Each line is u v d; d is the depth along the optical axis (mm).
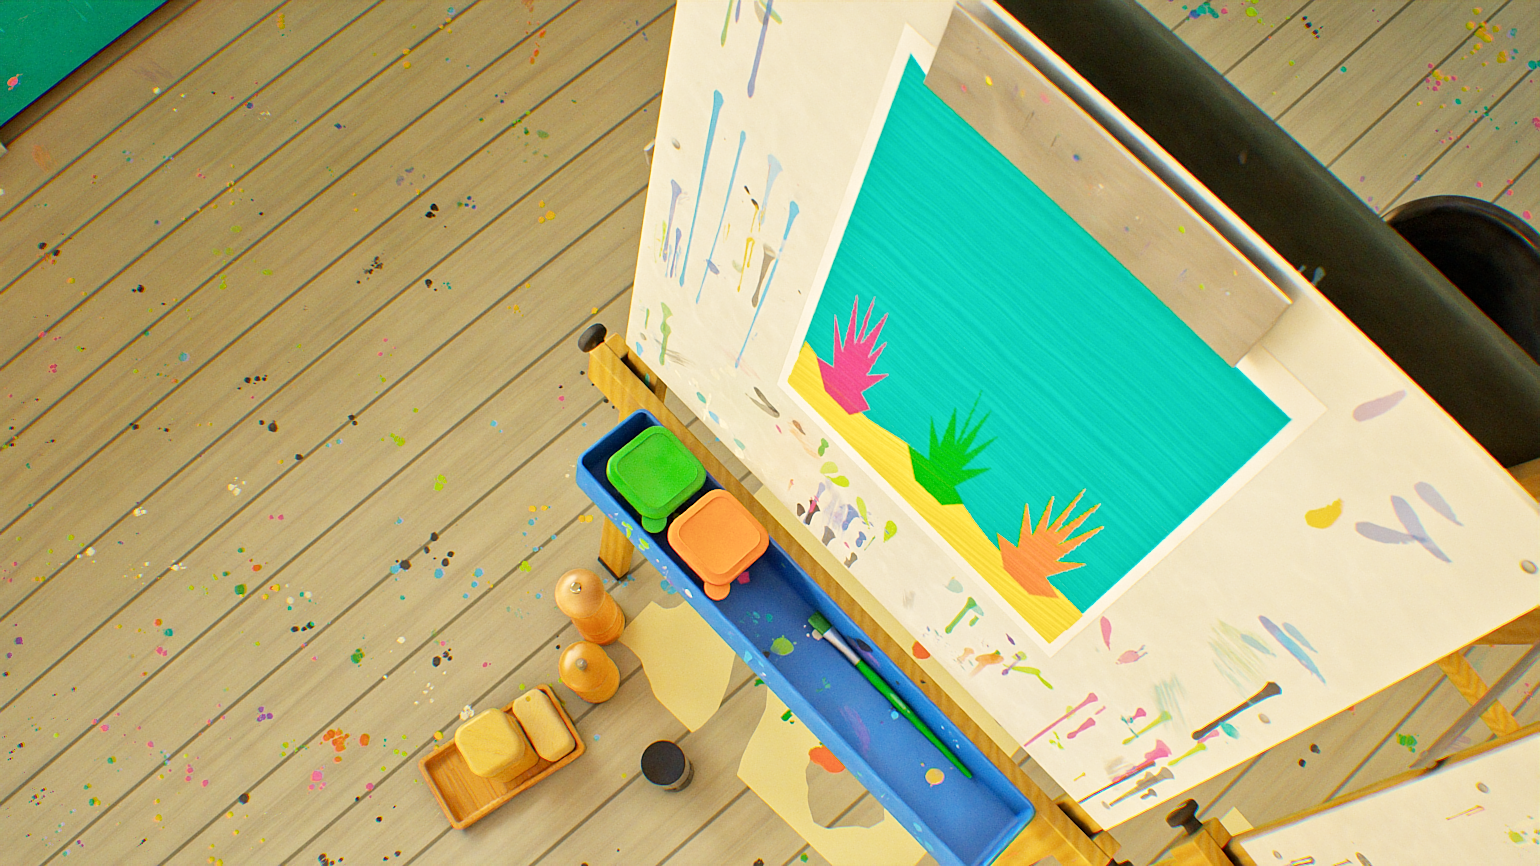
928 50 751
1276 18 2041
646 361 1289
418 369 1885
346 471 1846
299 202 1953
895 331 949
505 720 1613
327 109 1994
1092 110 689
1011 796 1217
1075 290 784
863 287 945
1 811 1719
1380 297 731
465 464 1849
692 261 1104
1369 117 1997
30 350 1893
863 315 967
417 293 1915
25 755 1739
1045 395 866
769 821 1726
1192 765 1006
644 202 1952
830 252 948
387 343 1895
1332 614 785
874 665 1263
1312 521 751
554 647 1784
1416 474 672
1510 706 1762
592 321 1904
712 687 1771
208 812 1723
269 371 1884
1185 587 879
